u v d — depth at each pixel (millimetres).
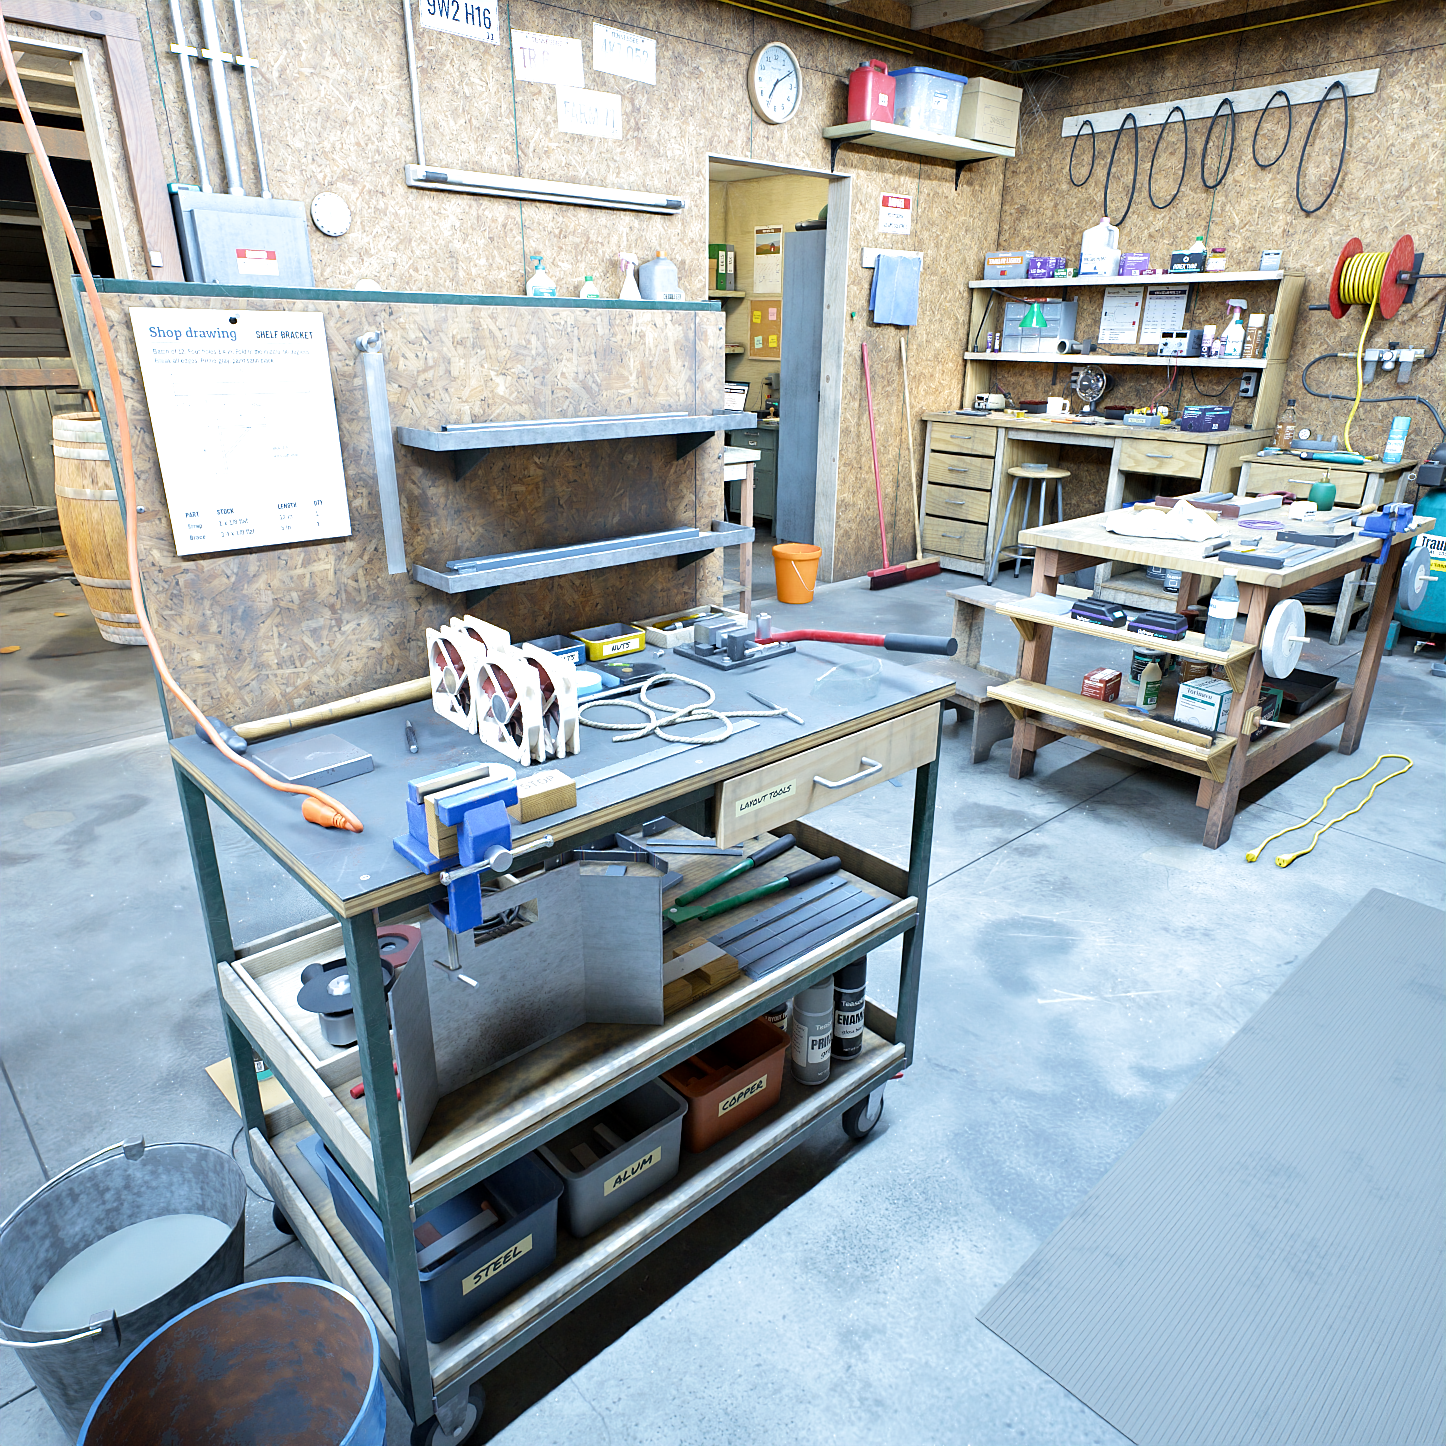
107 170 3111
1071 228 5688
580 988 1391
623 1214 1481
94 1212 1451
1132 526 3032
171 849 2841
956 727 3768
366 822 1115
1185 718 3008
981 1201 1734
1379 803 3209
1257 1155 1839
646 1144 1468
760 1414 1397
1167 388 5509
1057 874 2765
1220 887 2714
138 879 2690
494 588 1488
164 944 2414
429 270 3827
